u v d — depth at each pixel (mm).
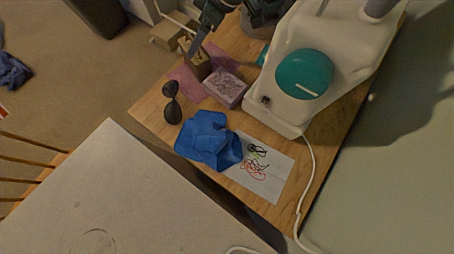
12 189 1074
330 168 423
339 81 197
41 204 372
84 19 1293
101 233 354
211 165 386
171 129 430
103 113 1248
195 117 420
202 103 454
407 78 368
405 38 498
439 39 353
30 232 355
